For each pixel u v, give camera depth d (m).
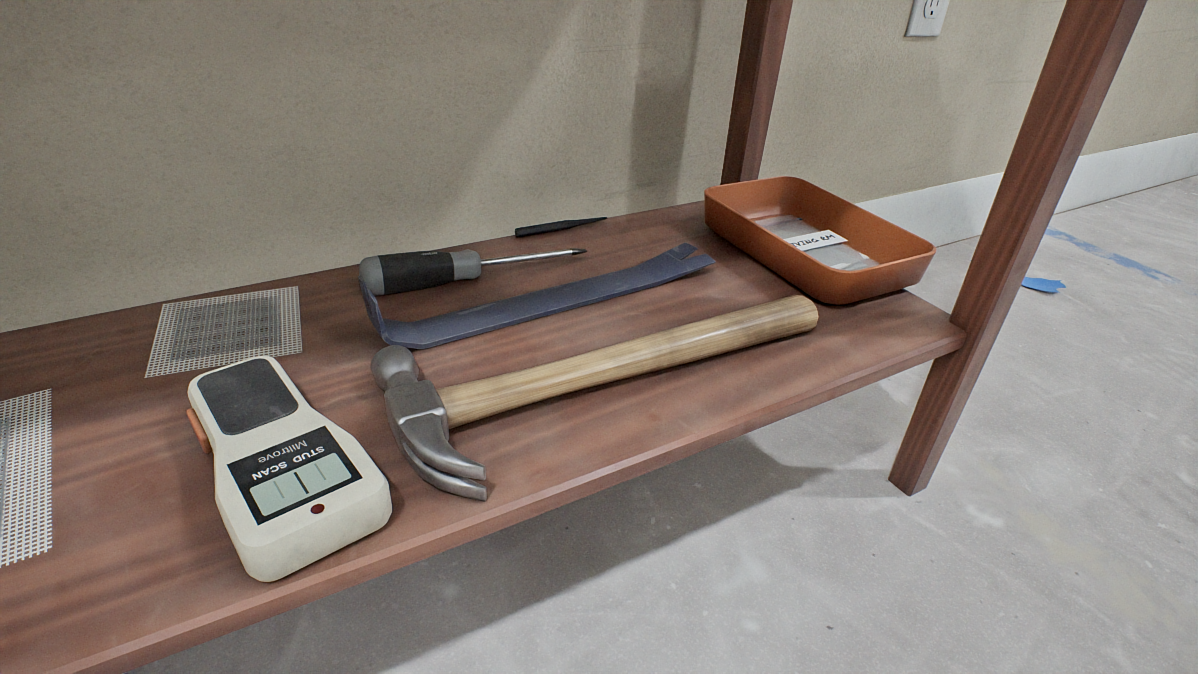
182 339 0.480
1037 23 1.004
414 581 0.538
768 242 0.602
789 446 0.698
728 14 0.721
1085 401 0.791
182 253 0.566
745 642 0.509
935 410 0.594
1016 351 0.877
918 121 0.976
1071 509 0.642
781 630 0.519
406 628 0.503
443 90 0.610
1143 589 0.565
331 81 0.559
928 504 0.638
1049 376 0.832
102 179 0.510
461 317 0.515
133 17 0.470
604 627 0.513
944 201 1.095
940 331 0.548
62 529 0.336
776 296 0.582
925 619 0.532
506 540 0.578
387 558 0.339
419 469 0.376
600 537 0.586
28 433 0.392
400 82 0.587
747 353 0.505
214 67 0.511
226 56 0.512
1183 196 1.455
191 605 0.306
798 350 0.513
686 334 0.477
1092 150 1.296
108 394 0.426
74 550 0.326
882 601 0.545
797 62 0.804
